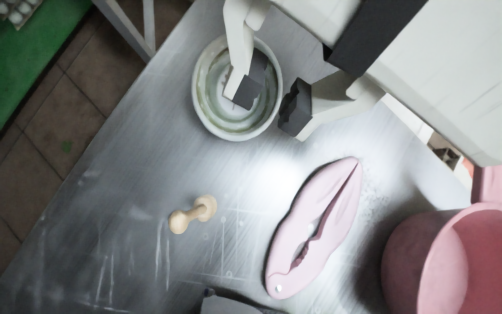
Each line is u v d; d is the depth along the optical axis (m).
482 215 0.201
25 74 0.936
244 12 0.076
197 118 0.255
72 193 0.243
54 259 0.236
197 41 0.264
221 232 0.245
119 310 0.234
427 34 0.064
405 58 0.070
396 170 0.258
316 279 0.244
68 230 0.239
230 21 0.079
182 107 0.256
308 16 0.067
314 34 0.071
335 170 0.238
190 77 0.259
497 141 0.086
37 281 0.233
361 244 0.249
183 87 0.258
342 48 0.070
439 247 0.249
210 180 0.250
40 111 1.021
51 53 0.952
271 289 0.225
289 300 0.241
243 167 0.252
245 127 0.244
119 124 0.252
